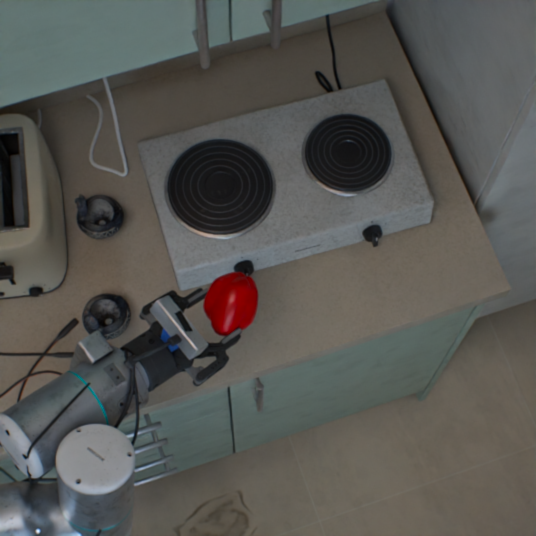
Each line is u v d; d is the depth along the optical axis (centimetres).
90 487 130.4
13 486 140.1
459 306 182.9
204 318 180.5
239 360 178.2
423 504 260.2
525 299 267.6
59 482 133.8
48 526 139.2
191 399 191.6
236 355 178.4
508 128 168.4
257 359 178.3
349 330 180.5
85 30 123.7
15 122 171.1
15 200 174.1
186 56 193.7
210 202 178.7
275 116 185.8
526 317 277.7
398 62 199.0
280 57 198.7
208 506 258.7
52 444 134.8
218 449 240.3
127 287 182.1
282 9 133.6
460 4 171.4
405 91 196.8
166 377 146.8
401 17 201.6
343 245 184.0
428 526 258.4
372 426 266.6
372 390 237.5
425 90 201.6
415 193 181.4
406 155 183.8
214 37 134.3
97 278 182.5
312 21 197.1
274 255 179.9
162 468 238.9
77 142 191.4
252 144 183.8
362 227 180.8
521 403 269.7
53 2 116.9
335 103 187.0
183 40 132.5
